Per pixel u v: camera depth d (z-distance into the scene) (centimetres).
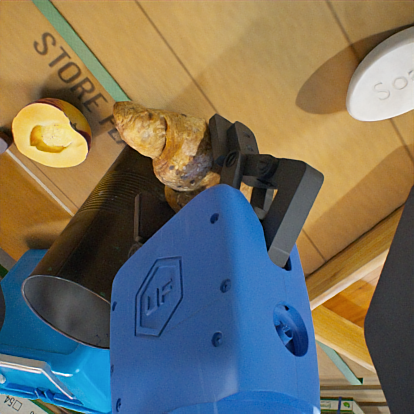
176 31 40.5
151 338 20.2
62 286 43.4
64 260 36.1
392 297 6.4
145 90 45.9
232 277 17.9
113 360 22.3
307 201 20.4
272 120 43.4
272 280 18.6
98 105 49.3
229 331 16.7
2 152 57.2
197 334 17.8
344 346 55.9
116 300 24.5
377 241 45.1
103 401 55.8
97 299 44.8
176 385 17.5
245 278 17.9
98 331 42.5
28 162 59.9
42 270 36.1
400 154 41.4
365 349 56.9
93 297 44.8
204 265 19.3
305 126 42.7
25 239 73.5
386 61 33.8
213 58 41.1
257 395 15.8
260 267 18.6
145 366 19.5
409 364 5.8
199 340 17.6
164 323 19.7
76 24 43.4
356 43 36.1
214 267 18.8
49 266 36.1
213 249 19.4
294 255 21.1
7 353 57.5
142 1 39.7
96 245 37.2
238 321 16.8
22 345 57.5
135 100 47.2
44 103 46.5
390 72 34.2
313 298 51.2
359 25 35.2
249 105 43.1
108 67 45.5
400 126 39.6
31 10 44.0
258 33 38.2
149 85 45.4
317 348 66.9
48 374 54.3
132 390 19.7
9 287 67.5
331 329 56.5
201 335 17.6
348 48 36.6
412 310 5.8
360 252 47.0
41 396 62.0
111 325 24.0
